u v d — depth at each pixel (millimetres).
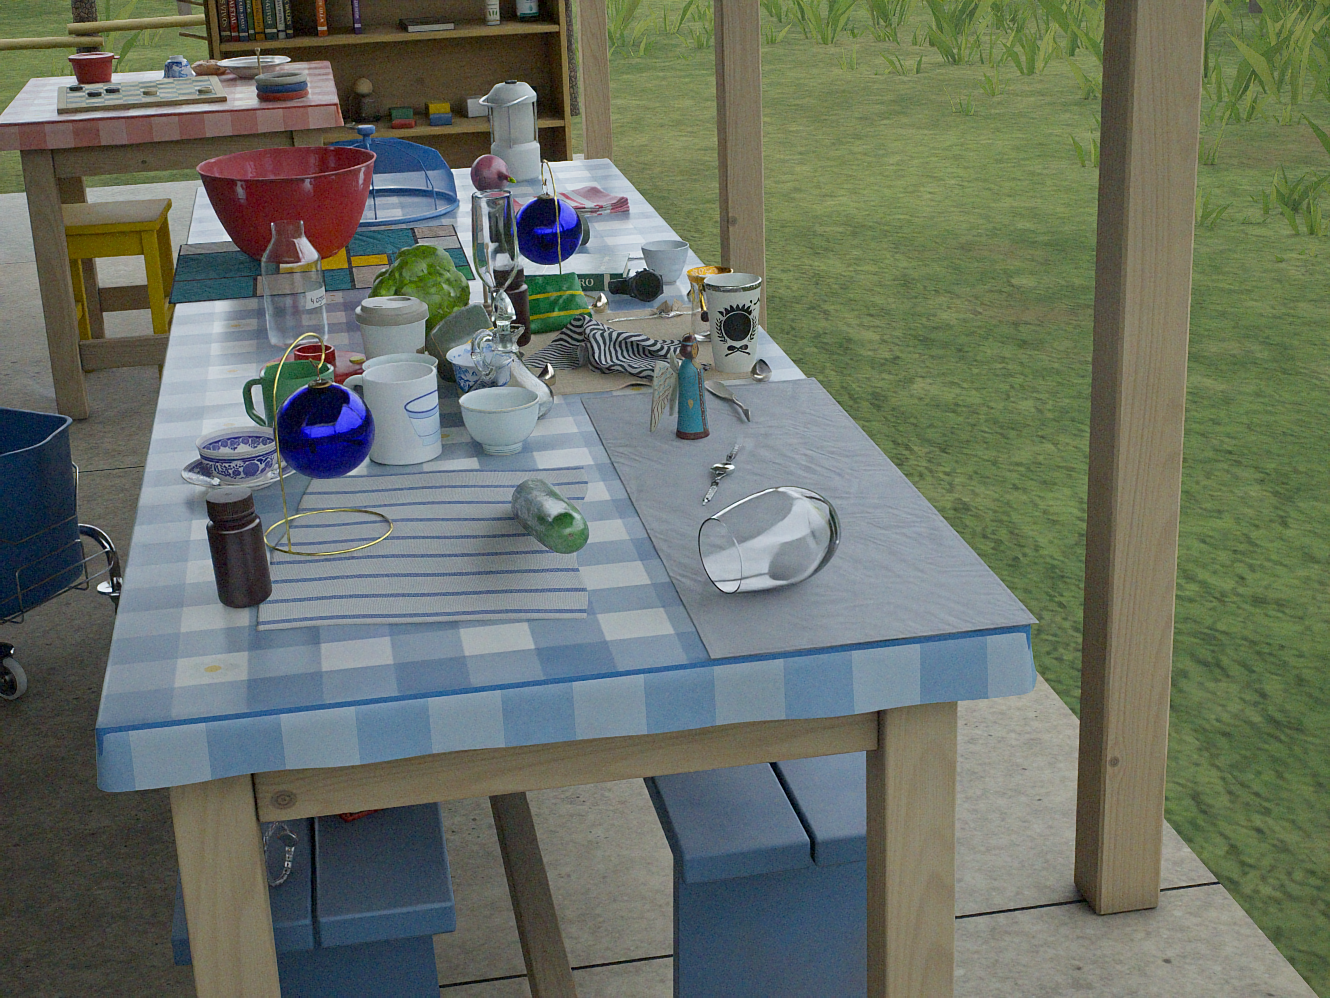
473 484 2171
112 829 3040
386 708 1685
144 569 1972
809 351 5382
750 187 4672
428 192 3493
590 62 6819
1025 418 4864
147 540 2049
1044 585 3801
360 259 3220
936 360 5364
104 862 2947
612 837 2961
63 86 5187
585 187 3615
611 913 2763
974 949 2646
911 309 5874
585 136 6922
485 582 1905
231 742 1669
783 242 6765
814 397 2423
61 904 2840
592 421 2366
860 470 2166
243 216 3136
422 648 1768
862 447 2239
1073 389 5072
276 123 4824
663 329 2745
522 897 2456
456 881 2859
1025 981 2573
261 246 3168
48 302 4932
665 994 2575
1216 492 4329
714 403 2415
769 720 1849
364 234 3397
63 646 3702
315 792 1790
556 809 3047
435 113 6559
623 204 3496
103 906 2831
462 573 1929
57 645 3707
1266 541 4051
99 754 1657
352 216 3197
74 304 4997
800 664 1742
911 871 1910
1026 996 2542
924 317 5784
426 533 2035
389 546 2005
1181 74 2341
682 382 2272
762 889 2238
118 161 4869
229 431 2231
